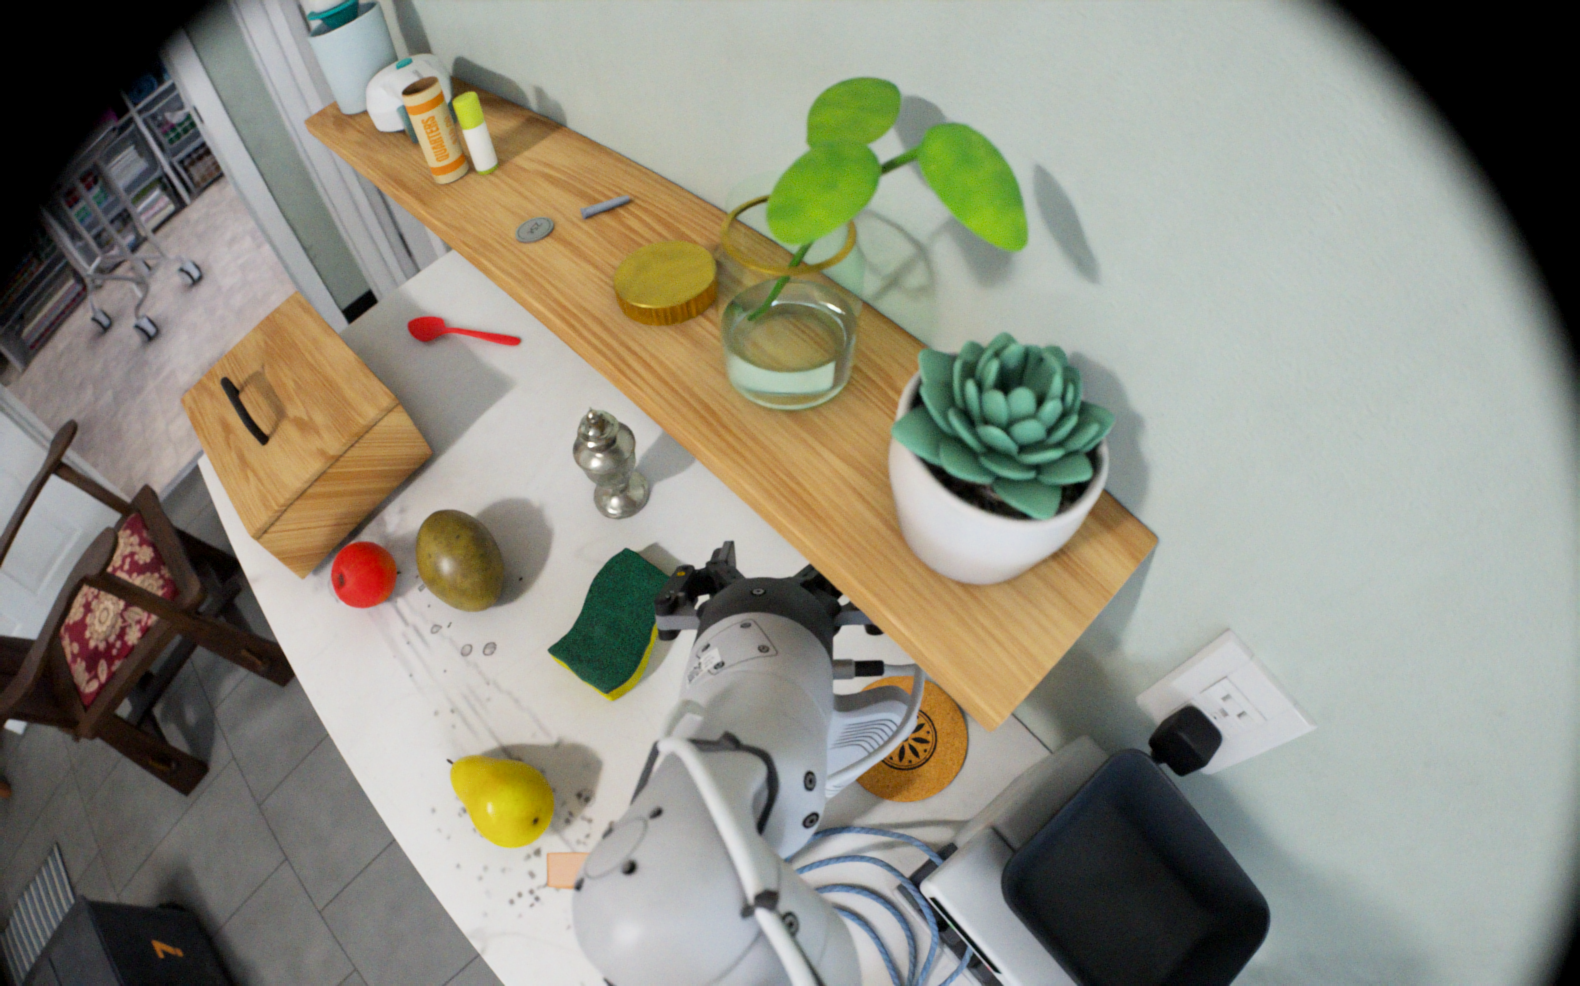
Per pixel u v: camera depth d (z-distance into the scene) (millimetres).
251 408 594
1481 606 182
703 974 210
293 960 1340
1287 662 298
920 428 257
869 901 546
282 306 644
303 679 613
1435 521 185
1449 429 160
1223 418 246
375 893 1399
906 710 370
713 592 502
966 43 203
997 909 401
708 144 361
